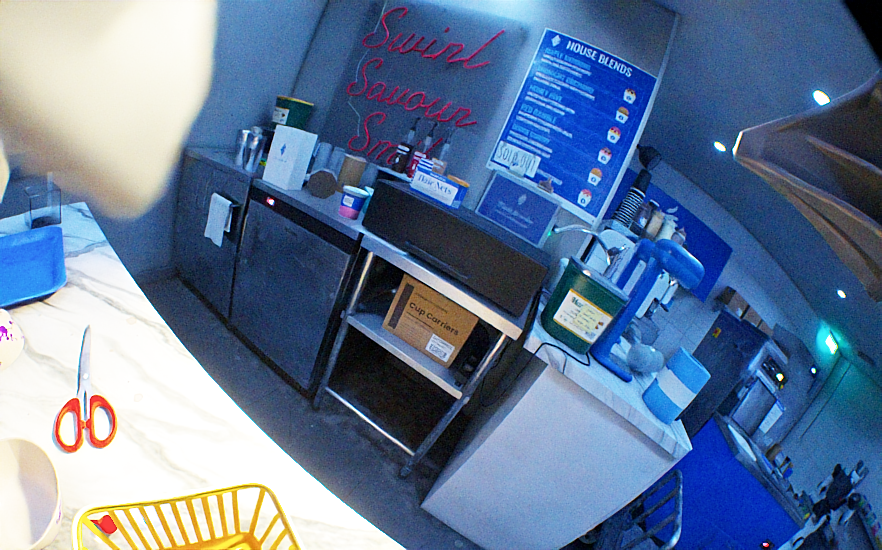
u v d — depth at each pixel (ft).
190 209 5.137
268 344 4.929
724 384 4.054
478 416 5.207
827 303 3.402
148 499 0.468
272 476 0.896
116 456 0.704
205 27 3.412
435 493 3.879
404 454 4.840
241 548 0.667
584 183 3.850
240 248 4.402
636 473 2.405
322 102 5.620
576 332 2.662
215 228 4.545
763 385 3.099
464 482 3.579
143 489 0.675
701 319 8.490
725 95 2.556
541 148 4.010
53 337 0.871
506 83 3.898
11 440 0.424
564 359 2.532
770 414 3.140
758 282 6.517
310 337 4.368
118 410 0.821
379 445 4.829
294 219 3.909
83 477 0.596
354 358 5.807
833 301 2.951
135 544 0.544
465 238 2.991
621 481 2.514
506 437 3.118
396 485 4.307
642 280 2.436
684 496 3.620
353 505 3.824
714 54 1.925
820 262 2.889
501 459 3.222
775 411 3.047
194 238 5.293
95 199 3.835
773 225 4.452
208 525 0.597
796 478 4.291
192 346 4.996
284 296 4.403
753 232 6.086
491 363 3.213
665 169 7.836
